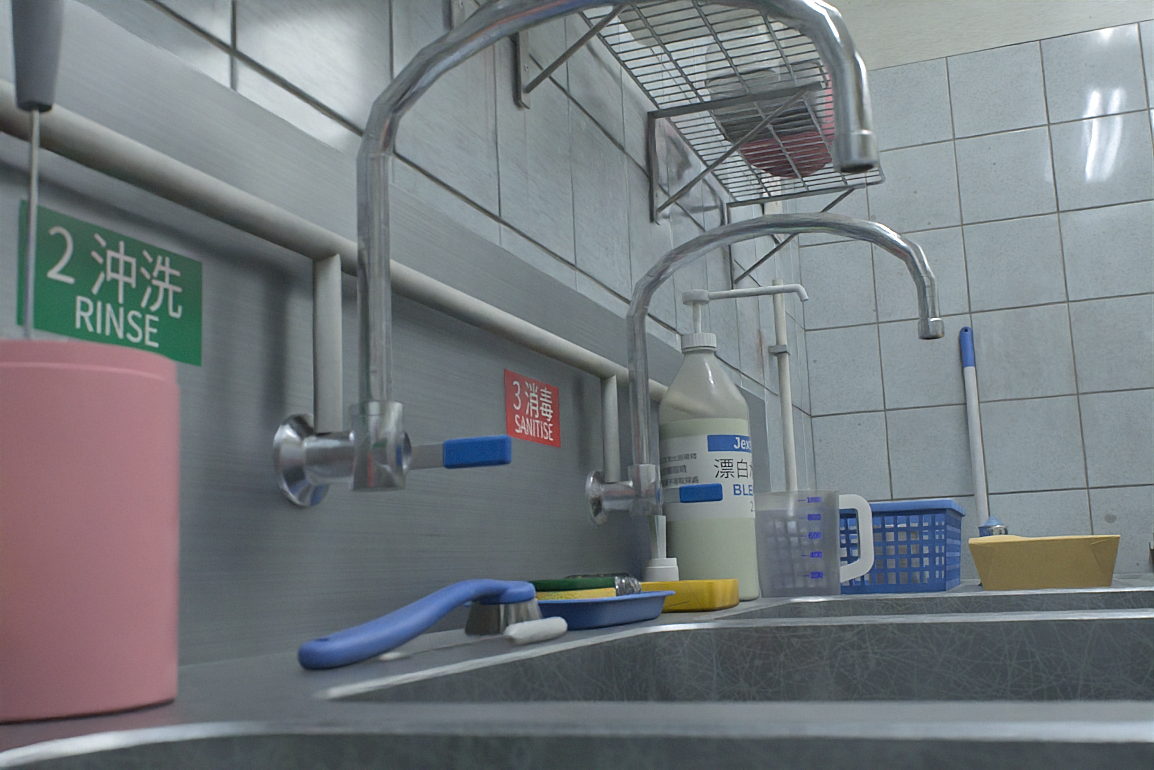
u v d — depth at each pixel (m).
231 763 0.358
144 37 0.668
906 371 2.682
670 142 1.759
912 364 2.680
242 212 0.658
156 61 0.645
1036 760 0.283
